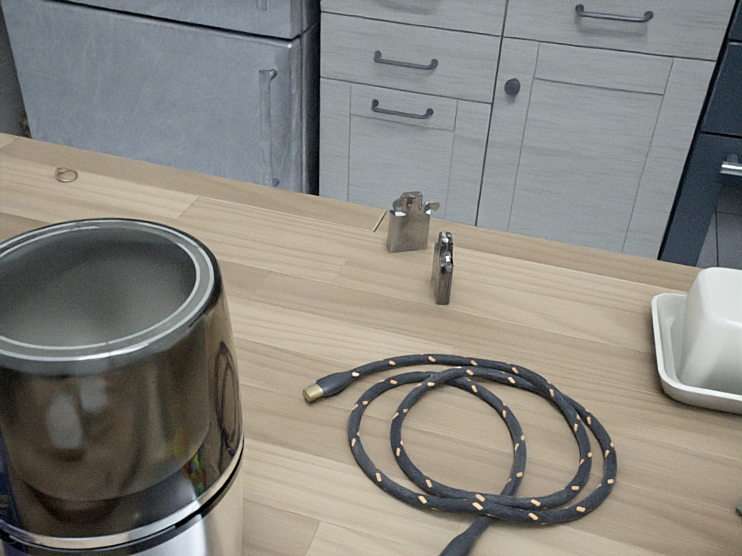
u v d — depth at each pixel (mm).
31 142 866
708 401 570
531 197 1931
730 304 574
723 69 1647
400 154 1974
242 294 665
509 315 657
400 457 519
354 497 500
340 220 767
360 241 739
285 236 740
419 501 490
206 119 1948
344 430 545
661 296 654
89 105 2028
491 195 1951
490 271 708
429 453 532
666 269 722
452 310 659
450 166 1945
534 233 1978
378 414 559
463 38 1780
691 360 581
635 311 669
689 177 1774
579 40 1714
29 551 335
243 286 674
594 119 1795
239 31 1832
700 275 605
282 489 503
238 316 641
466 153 1914
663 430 560
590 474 525
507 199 1944
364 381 585
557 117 1816
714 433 561
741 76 1645
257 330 627
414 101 1886
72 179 803
